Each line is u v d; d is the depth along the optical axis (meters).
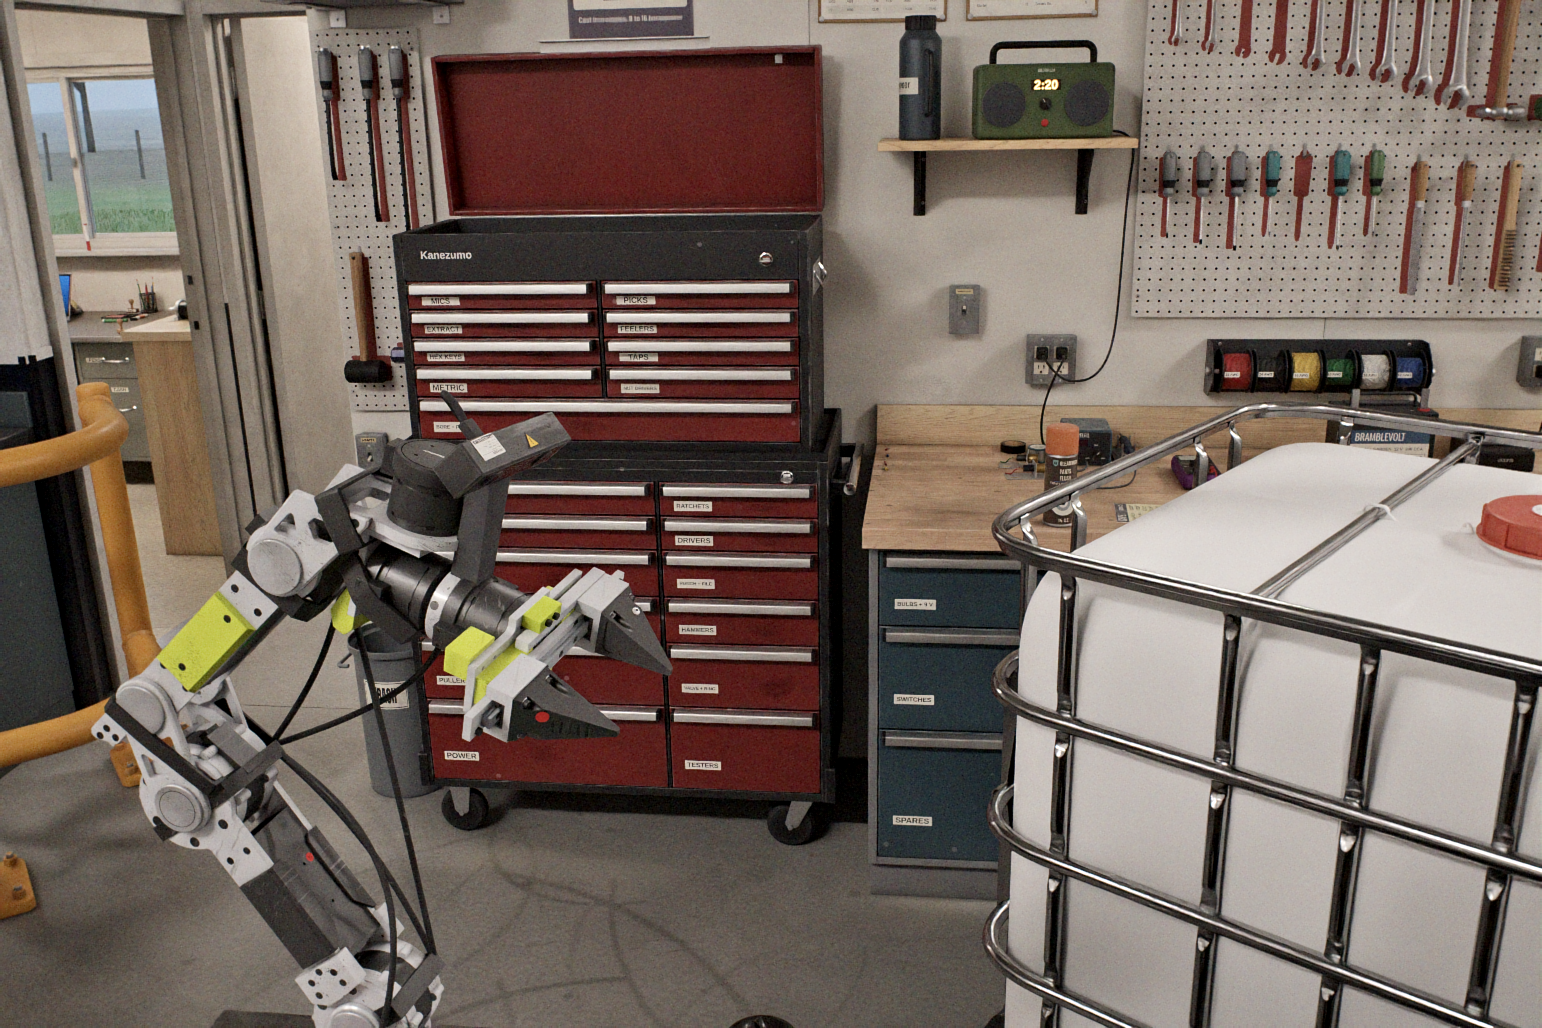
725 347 2.920
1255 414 2.505
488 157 3.304
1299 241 3.156
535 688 0.904
